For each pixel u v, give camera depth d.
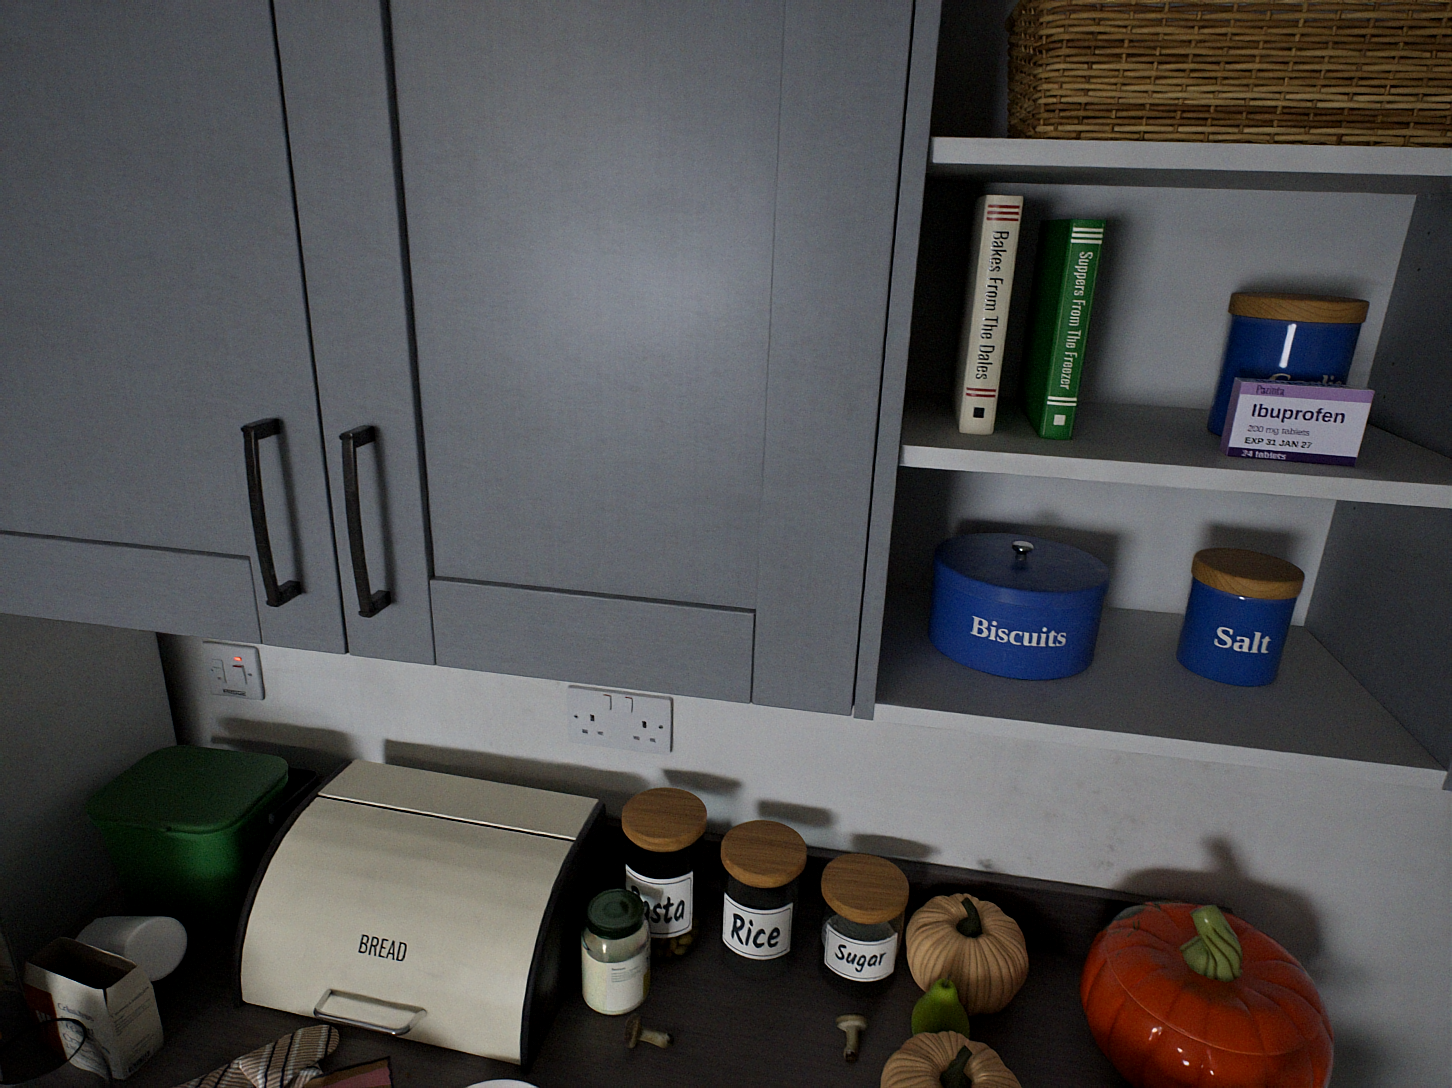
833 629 0.795
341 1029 1.064
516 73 0.706
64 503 0.913
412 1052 1.039
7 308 0.854
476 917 1.049
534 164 0.725
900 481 1.038
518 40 0.698
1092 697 0.835
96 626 1.201
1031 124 0.716
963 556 0.910
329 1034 1.050
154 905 1.183
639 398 0.771
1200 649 0.877
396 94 0.727
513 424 0.799
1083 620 0.853
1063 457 0.727
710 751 1.237
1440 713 0.755
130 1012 0.985
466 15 0.699
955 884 1.210
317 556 0.867
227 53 0.730
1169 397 0.958
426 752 1.324
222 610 0.908
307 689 1.327
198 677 1.356
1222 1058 0.924
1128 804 1.151
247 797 1.165
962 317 0.885
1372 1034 1.193
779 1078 1.023
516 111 0.715
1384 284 0.890
